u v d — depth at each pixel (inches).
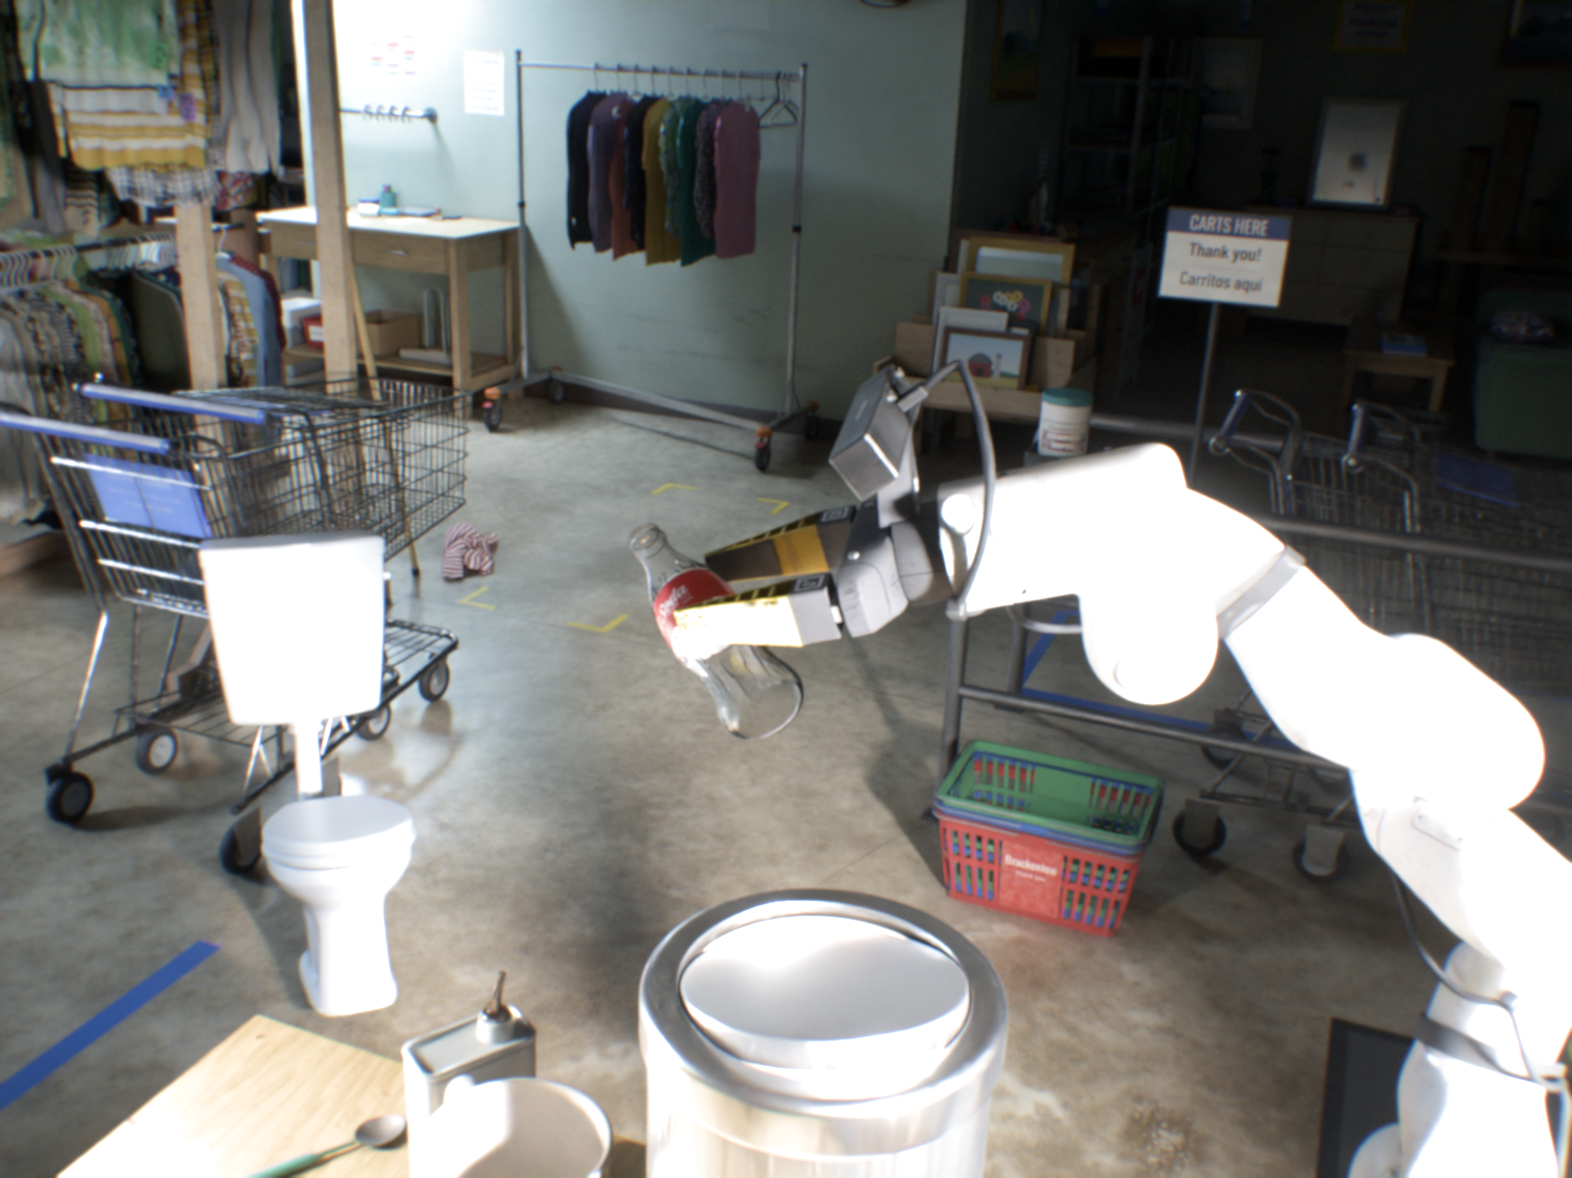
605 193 253.58
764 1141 37.28
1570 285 339.58
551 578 198.98
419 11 278.23
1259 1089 106.35
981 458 264.43
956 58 242.88
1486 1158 38.57
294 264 397.89
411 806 139.98
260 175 211.78
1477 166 371.69
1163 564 31.61
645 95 247.57
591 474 245.81
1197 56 394.67
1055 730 160.74
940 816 124.56
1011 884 125.18
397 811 109.63
